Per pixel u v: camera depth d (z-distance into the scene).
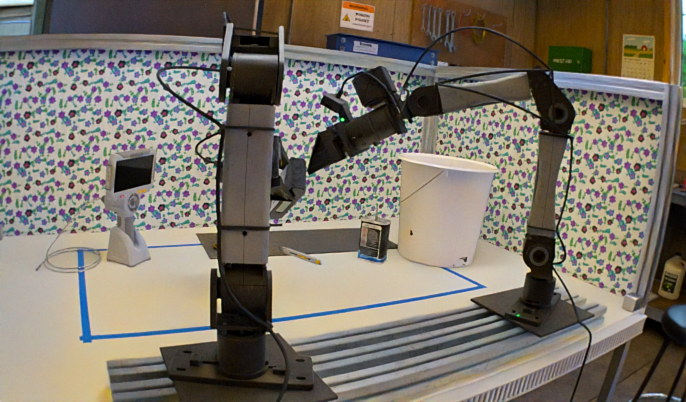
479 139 1.579
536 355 0.822
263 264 0.612
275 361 0.649
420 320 0.861
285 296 1.014
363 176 1.691
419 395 0.689
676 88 0.926
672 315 1.339
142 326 0.803
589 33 3.477
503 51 3.804
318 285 1.092
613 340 0.929
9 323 0.710
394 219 1.765
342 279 1.141
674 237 2.939
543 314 0.868
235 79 0.571
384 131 0.948
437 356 0.731
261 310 0.602
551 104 0.817
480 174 1.221
